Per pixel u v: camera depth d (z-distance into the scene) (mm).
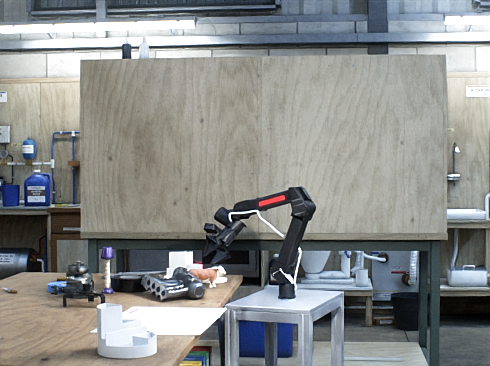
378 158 4313
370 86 4310
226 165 4389
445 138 4279
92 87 4448
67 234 6614
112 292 3060
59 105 7166
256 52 7062
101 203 4457
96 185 4457
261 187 4374
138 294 3037
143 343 2091
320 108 4336
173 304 2829
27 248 6961
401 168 4303
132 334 2138
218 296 2992
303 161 4350
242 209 3377
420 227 4300
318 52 7013
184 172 4411
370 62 4307
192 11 7218
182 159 4410
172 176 4417
